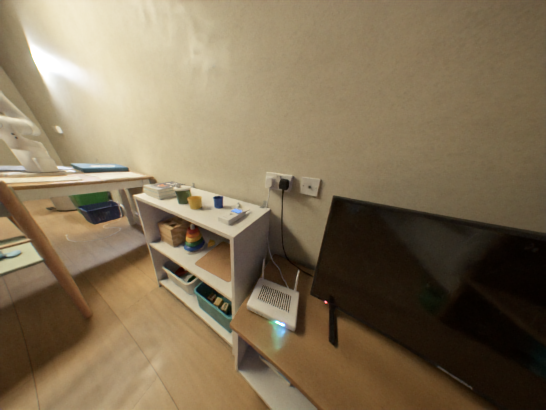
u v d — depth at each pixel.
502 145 0.354
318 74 0.476
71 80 1.405
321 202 0.591
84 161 2.011
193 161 0.928
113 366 0.650
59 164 2.543
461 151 0.380
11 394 0.618
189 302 0.831
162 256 0.935
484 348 0.318
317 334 0.436
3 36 1.739
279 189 0.642
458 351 0.340
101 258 1.186
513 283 0.272
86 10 0.980
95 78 1.201
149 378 0.617
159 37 0.766
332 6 0.423
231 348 0.698
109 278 1.020
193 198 0.651
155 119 0.995
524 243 0.254
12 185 0.769
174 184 0.806
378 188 0.482
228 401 0.570
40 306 0.871
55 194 0.872
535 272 0.259
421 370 0.398
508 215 0.379
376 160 0.464
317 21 0.445
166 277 0.978
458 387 0.386
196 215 0.570
